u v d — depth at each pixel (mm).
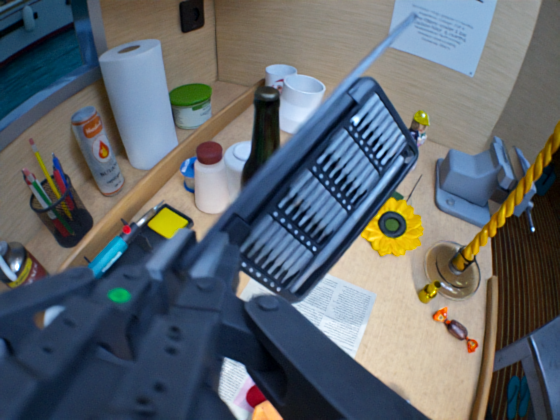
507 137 1095
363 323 347
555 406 252
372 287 382
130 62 359
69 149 430
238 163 400
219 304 70
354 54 585
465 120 562
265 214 165
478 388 269
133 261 385
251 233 168
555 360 317
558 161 2463
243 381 293
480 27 398
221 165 407
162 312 87
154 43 392
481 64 453
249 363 72
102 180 433
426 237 444
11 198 335
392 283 387
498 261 1463
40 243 390
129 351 63
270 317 67
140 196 441
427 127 626
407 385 289
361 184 187
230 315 74
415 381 291
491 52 422
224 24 654
